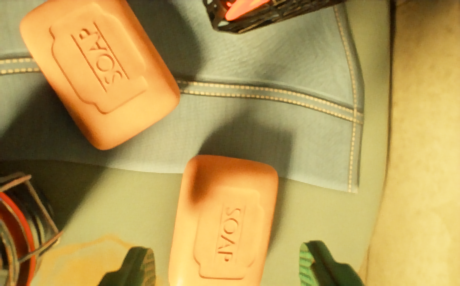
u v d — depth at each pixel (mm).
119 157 192
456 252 204
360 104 238
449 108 216
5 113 175
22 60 178
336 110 232
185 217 181
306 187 230
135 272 121
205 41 207
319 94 229
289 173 223
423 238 232
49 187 185
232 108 212
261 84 218
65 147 184
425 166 235
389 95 253
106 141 169
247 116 215
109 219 194
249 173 188
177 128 202
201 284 182
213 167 183
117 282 112
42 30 157
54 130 182
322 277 114
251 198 187
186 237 181
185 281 181
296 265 229
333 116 232
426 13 237
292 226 227
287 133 222
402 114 261
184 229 181
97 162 189
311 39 227
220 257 184
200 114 206
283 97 222
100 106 164
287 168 222
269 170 195
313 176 228
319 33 228
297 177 224
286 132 222
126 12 170
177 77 203
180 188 206
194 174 182
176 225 187
